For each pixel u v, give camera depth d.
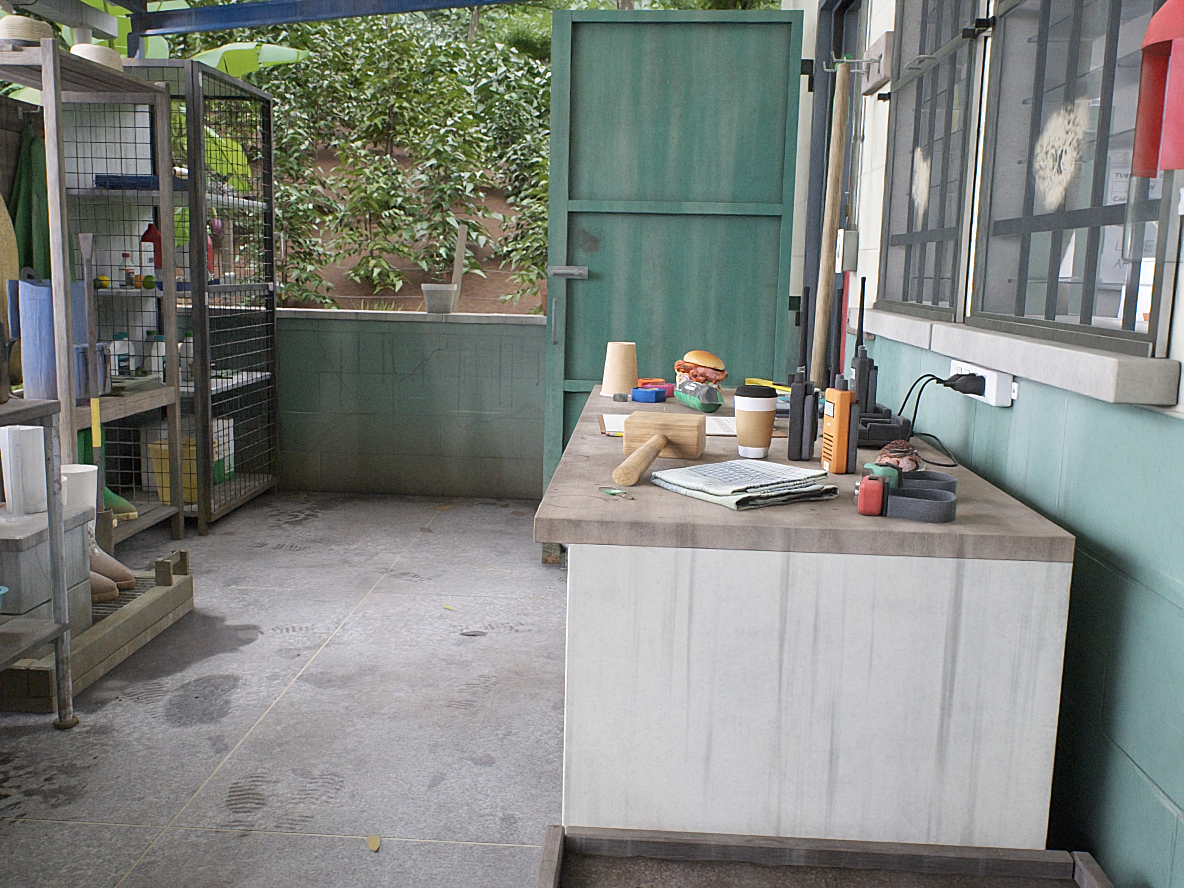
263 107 5.177
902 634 1.252
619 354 2.439
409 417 5.455
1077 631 1.426
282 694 2.950
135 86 4.111
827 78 3.905
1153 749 1.207
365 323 5.396
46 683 2.777
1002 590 1.238
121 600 3.356
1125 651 1.284
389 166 16.290
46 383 3.672
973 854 1.208
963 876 1.202
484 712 2.862
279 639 3.374
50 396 3.684
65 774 2.464
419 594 3.870
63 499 3.270
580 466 1.578
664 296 4.088
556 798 2.409
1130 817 1.257
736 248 4.033
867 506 1.295
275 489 5.466
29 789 2.391
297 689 2.984
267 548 4.432
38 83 4.096
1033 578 1.234
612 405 2.286
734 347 4.088
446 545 4.549
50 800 2.345
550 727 2.779
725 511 1.307
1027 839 1.281
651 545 1.252
